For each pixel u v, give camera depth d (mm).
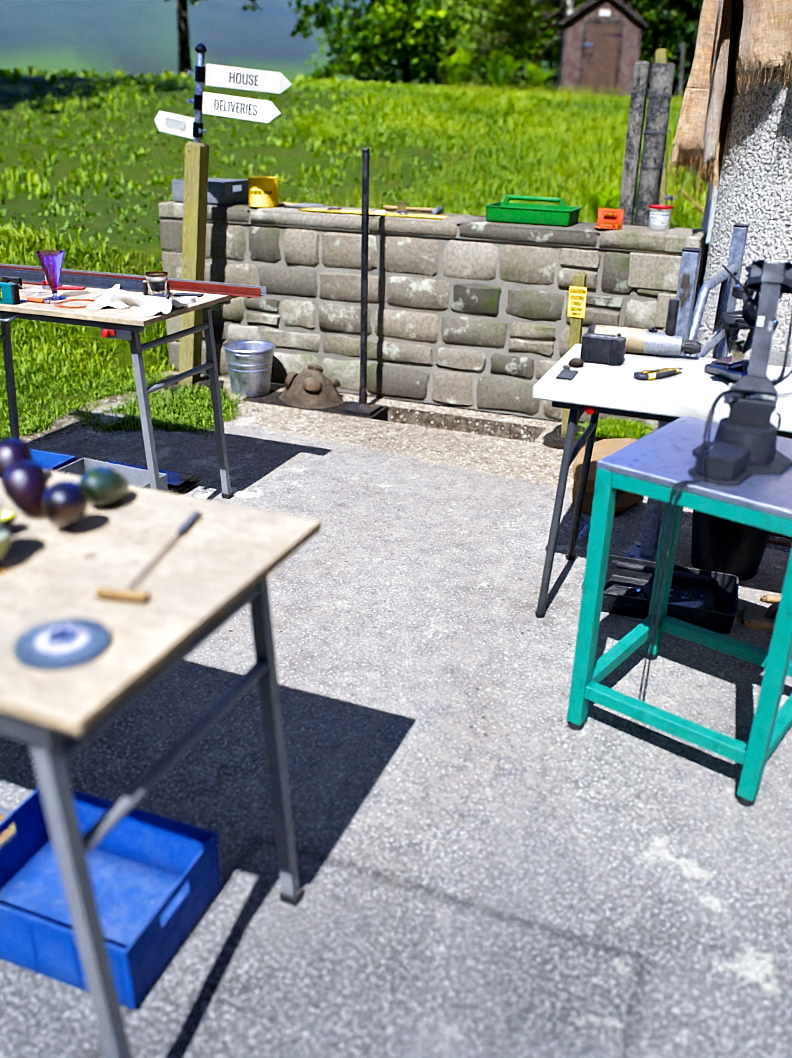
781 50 3504
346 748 2241
